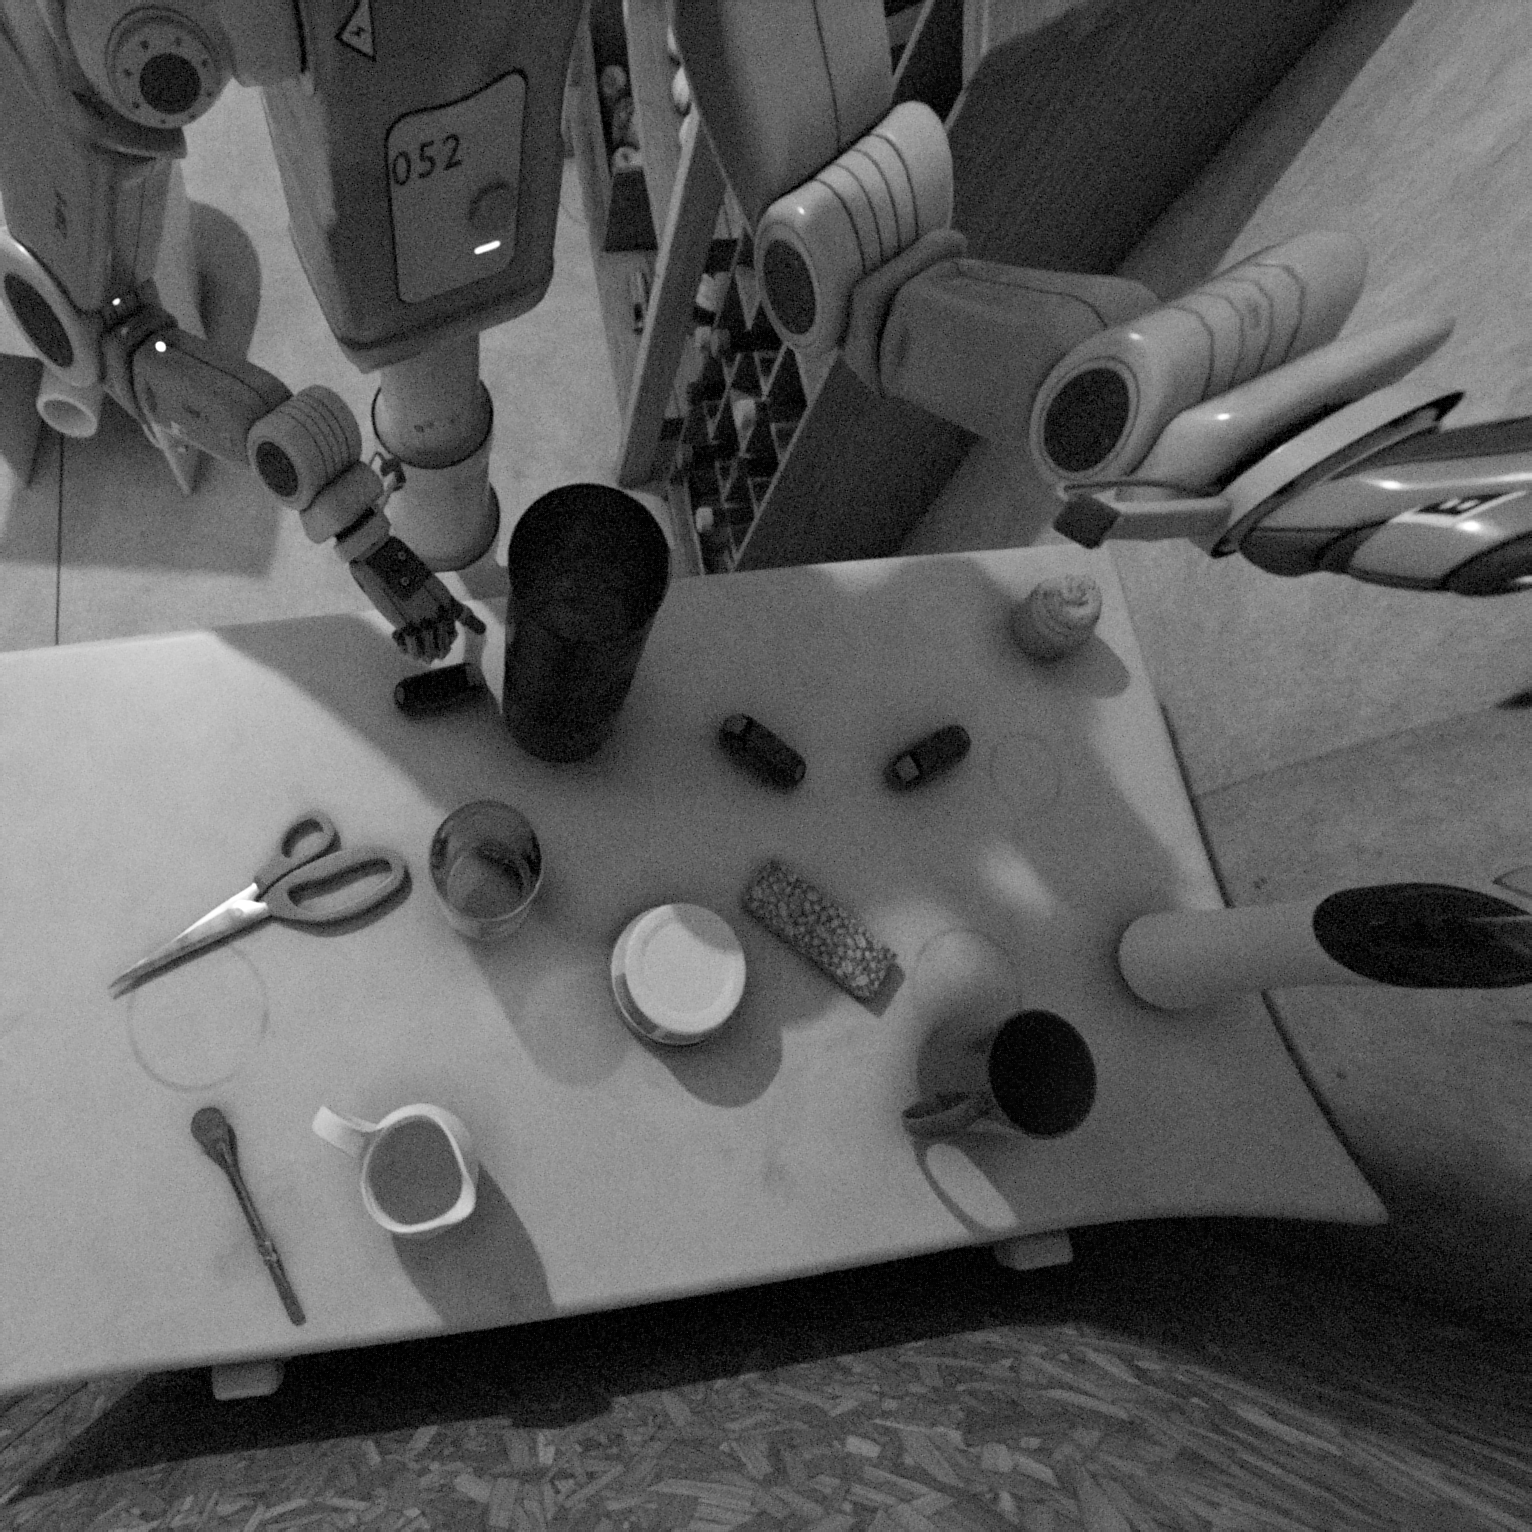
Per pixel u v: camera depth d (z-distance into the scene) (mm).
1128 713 731
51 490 1690
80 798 679
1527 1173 726
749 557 1338
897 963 675
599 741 675
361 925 665
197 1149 625
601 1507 488
